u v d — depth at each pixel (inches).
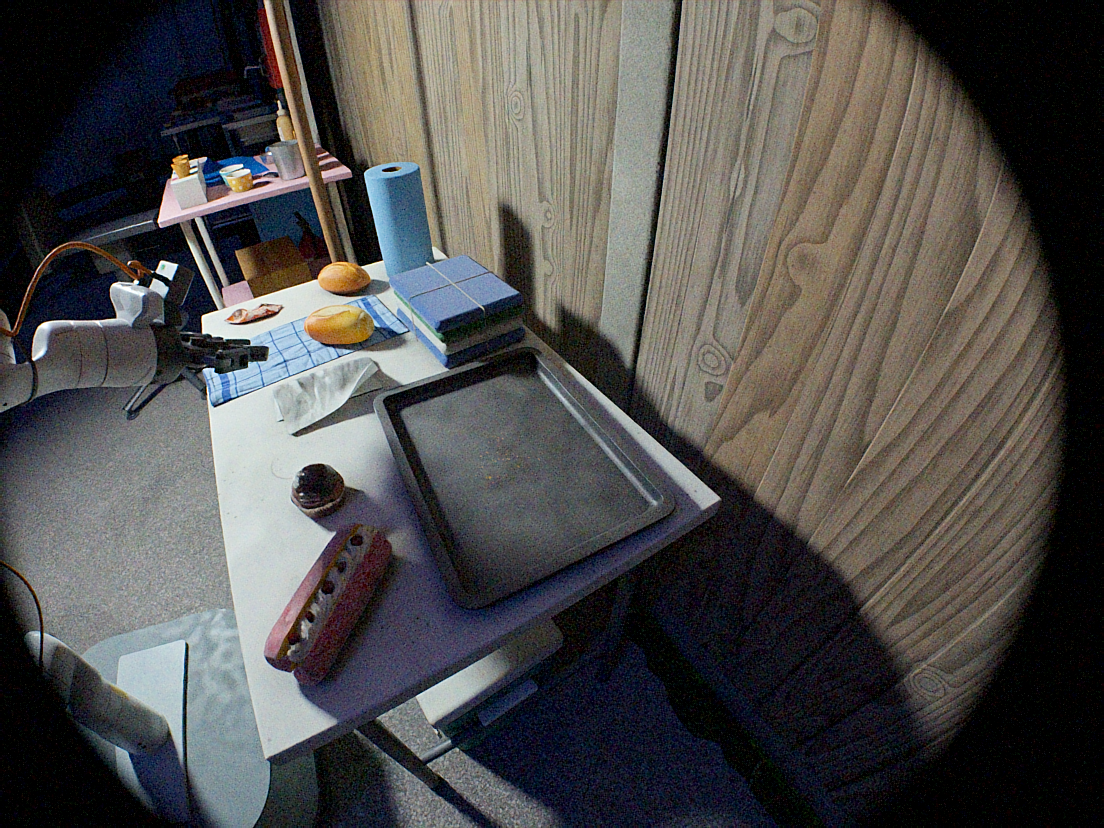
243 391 30.31
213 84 130.96
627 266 28.64
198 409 73.28
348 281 38.61
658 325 28.87
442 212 53.74
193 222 143.44
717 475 29.02
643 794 35.19
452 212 50.88
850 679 24.61
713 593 33.85
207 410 72.99
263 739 15.54
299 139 44.26
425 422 27.40
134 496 60.12
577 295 35.39
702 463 29.67
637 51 21.52
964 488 16.32
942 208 13.73
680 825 33.25
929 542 17.95
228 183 56.84
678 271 25.88
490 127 37.08
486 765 37.41
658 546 21.73
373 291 39.90
